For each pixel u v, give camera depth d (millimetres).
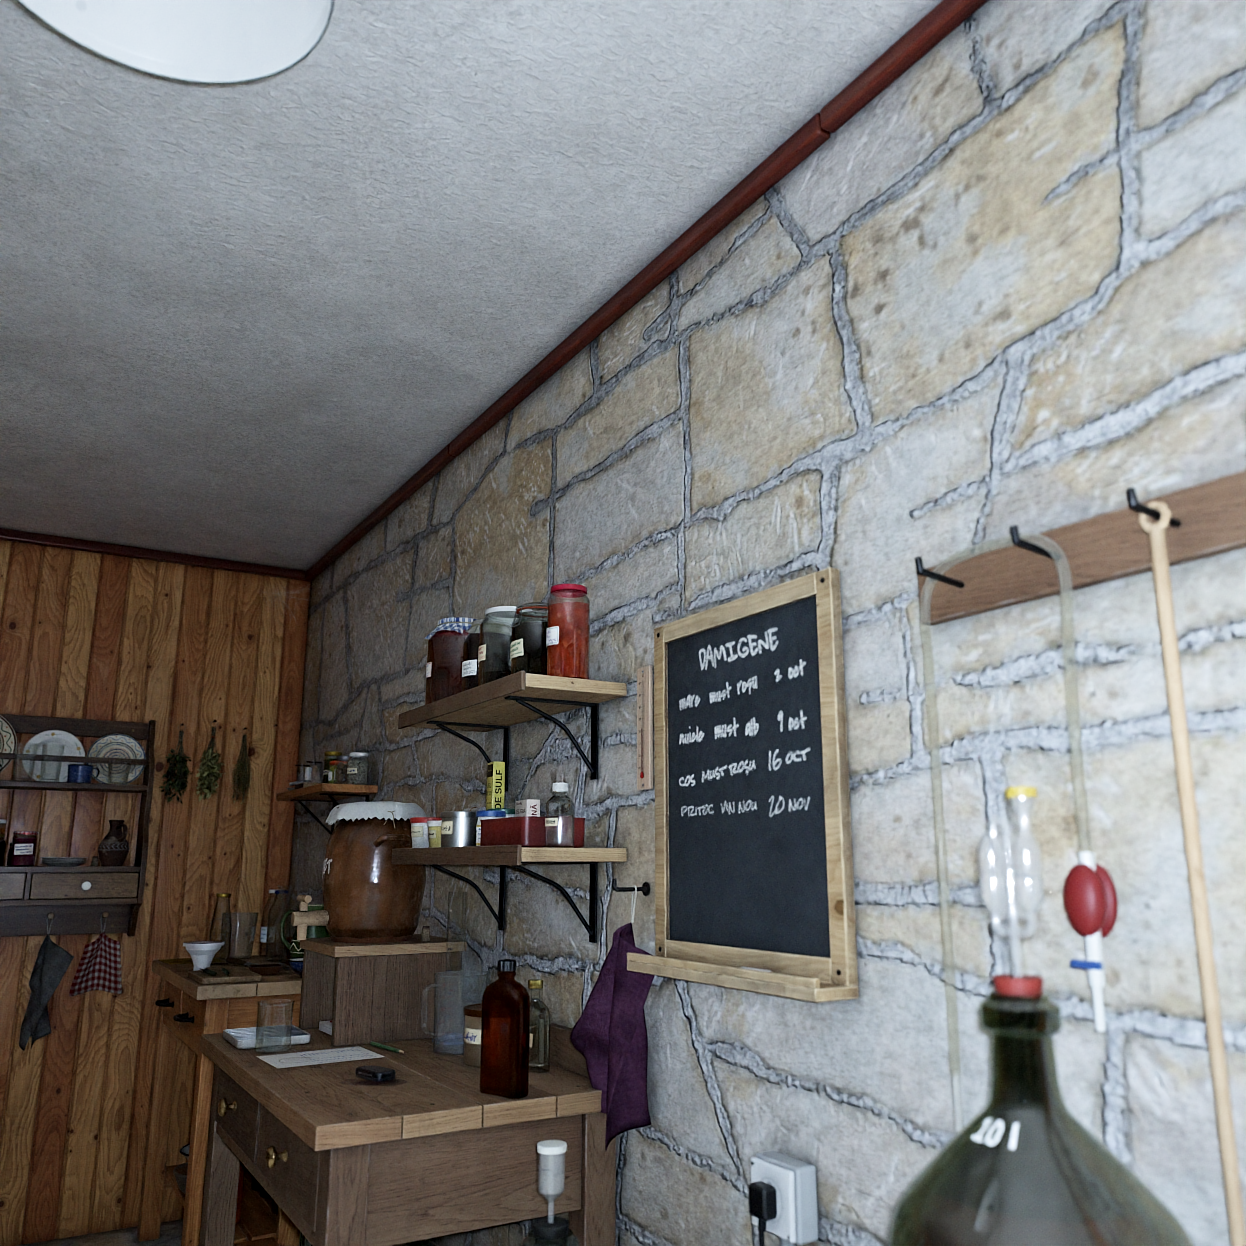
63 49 1475
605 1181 1749
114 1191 3420
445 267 2016
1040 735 1158
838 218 1567
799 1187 1351
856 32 1444
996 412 1265
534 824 1858
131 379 2485
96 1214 3382
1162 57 1123
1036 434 1209
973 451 1287
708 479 1783
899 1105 1269
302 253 1970
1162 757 1033
